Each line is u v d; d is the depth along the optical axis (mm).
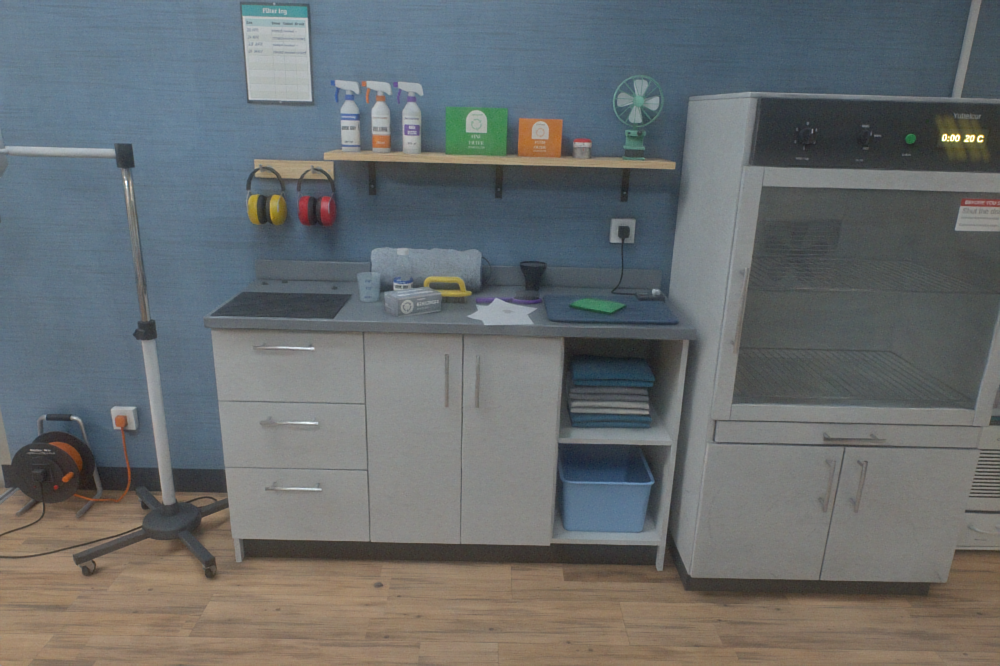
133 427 2675
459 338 2107
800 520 2140
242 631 2055
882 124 1788
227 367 2132
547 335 2074
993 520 2484
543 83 2334
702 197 2167
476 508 2283
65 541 2451
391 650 1999
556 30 2285
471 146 2283
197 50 2300
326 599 2199
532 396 2165
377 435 2203
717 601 2239
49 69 2316
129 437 2721
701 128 2195
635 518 2364
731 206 1903
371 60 2311
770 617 2174
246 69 2310
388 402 2169
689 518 2222
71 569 2306
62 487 2582
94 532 2507
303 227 2477
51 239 2486
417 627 2091
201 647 1990
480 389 2157
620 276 2516
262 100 2340
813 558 2181
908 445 2063
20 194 2438
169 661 1937
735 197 1873
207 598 2188
